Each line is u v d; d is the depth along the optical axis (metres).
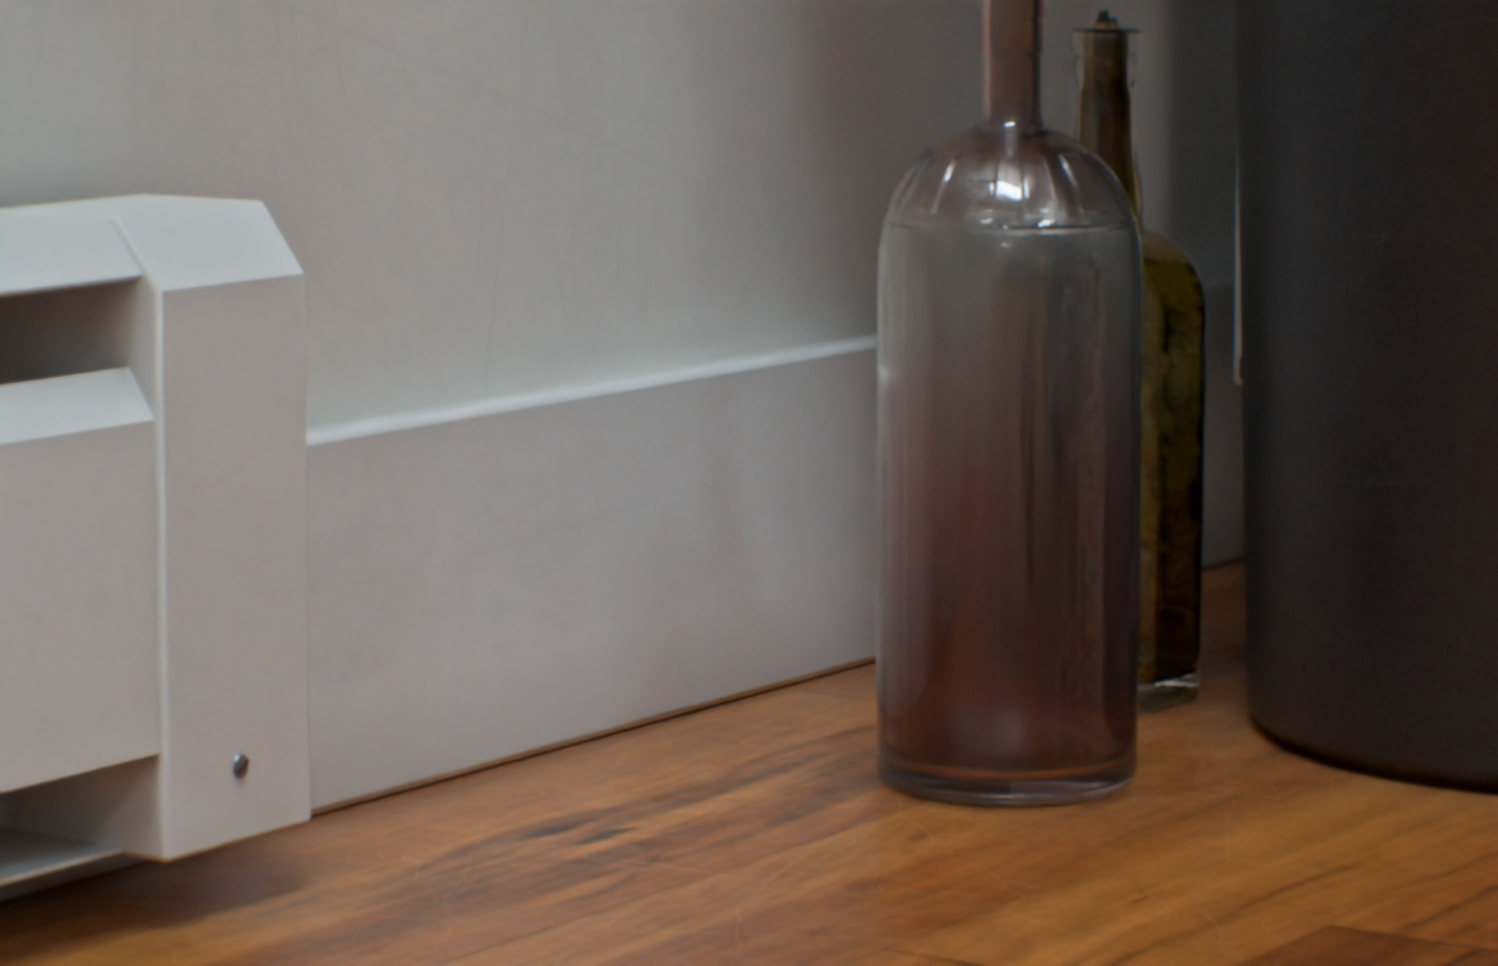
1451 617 1.510
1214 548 1.983
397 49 1.512
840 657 1.737
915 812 1.490
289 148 1.469
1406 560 1.519
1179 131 1.962
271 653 1.351
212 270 1.322
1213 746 1.597
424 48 1.524
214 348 1.320
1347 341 1.529
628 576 1.618
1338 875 1.398
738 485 1.672
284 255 1.350
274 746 1.354
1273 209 1.564
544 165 1.584
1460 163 1.488
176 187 1.424
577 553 1.591
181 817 1.321
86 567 1.283
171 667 1.313
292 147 1.470
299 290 1.351
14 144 1.362
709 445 1.655
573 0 1.592
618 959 1.294
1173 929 1.329
